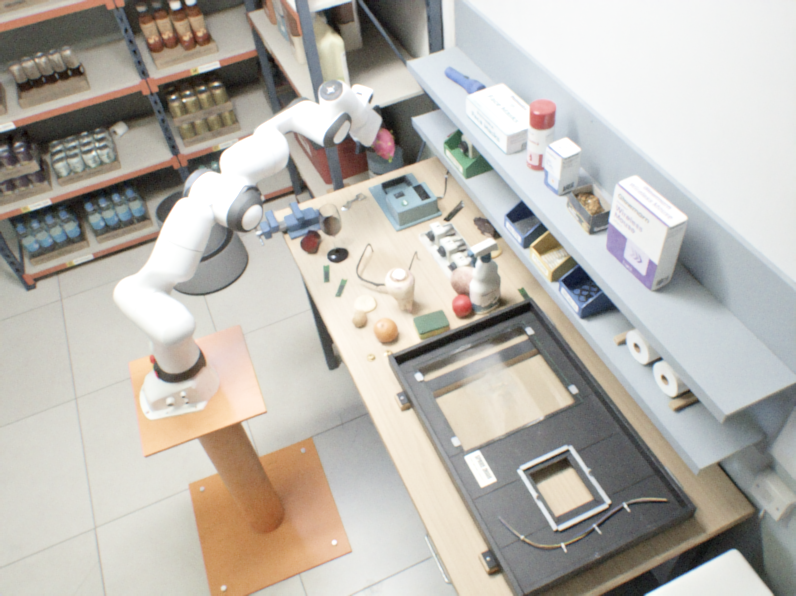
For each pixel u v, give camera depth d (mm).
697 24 1273
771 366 1364
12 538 2720
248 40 3270
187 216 1679
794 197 1210
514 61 1932
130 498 2788
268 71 3216
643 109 1507
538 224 1878
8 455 2970
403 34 2707
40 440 3006
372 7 2933
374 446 2847
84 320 3445
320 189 3167
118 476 2858
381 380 1967
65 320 3456
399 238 2338
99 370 3230
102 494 2811
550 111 1680
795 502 1500
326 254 2318
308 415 2972
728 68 1242
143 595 2530
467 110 1970
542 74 1818
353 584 2491
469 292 2088
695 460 1473
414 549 2555
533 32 1811
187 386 1913
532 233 1892
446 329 2049
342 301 2175
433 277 2208
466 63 2178
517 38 1899
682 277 1532
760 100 1202
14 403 3148
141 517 2731
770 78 1165
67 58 3091
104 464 2901
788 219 1241
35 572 2622
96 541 2683
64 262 3591
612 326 1722
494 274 1999
